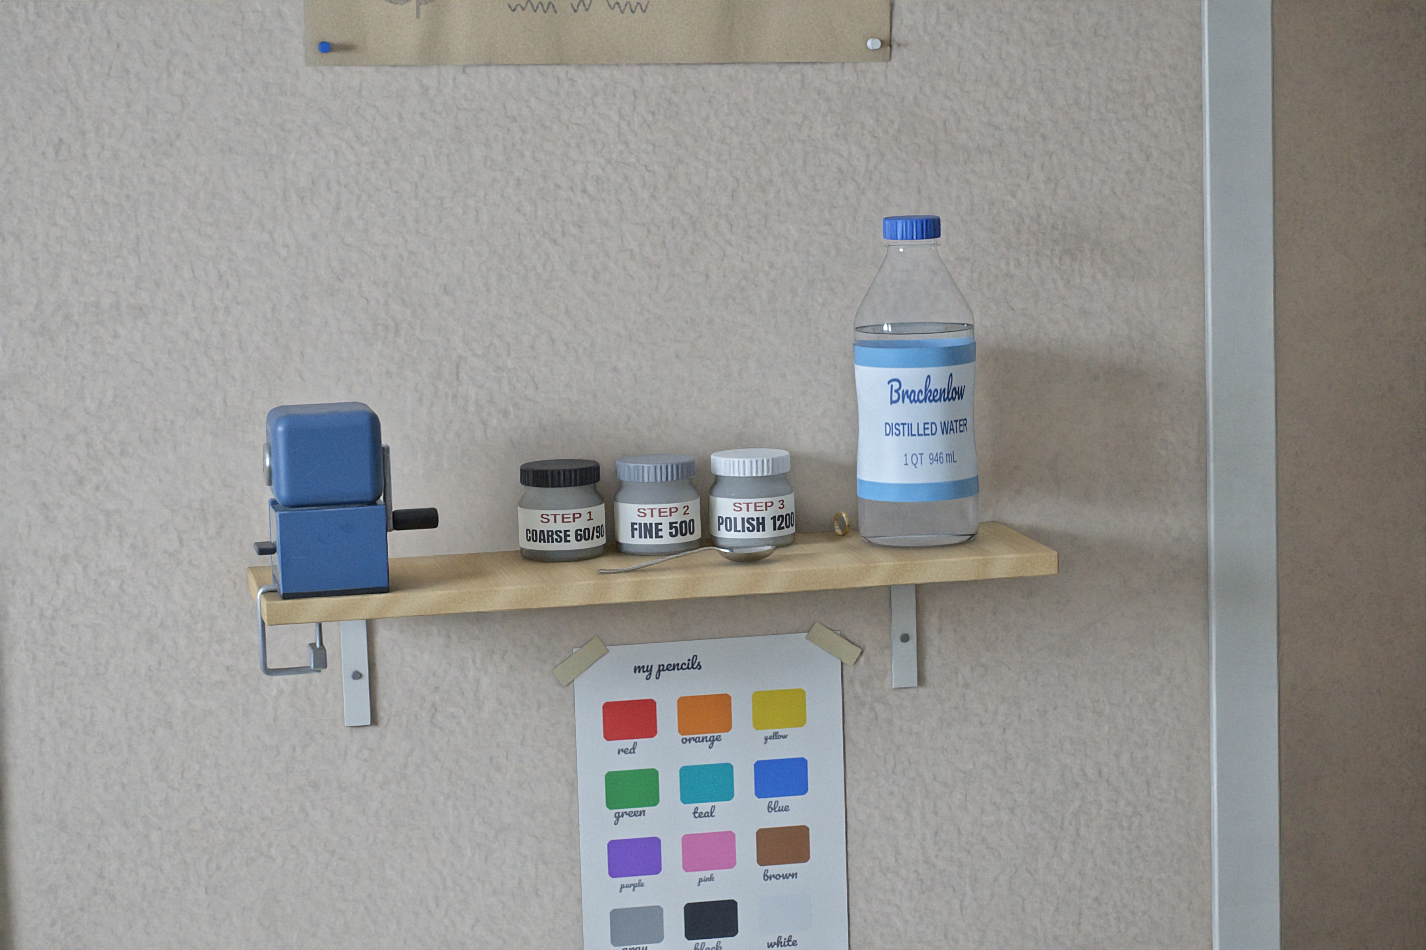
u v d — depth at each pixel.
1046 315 2.933
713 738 2.923
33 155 2.760
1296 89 4.015
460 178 2.826
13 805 2.820
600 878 2.919
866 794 2.955
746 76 2.860
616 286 2.861
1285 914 4.139
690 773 2.923
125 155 2.773
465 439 2.853
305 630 2.847
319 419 2.664
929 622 2.947
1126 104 2.924
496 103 2.824
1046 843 2.991
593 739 2.903
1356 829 4.142
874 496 2.820
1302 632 4.099
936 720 2.959
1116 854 3.005
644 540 2.817
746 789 2.934
